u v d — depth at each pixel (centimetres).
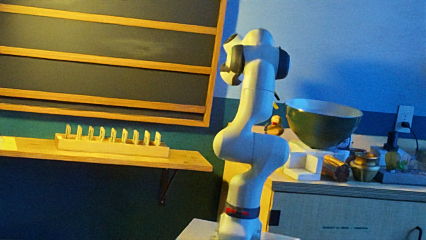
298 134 472.0
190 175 505.0
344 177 459.3
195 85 495.6
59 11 473.5
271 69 419.2
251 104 414.8
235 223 413.8
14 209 489.2
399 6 512.1
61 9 475.0
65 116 486.2
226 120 503.7
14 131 482.3
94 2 477.7
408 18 514.3
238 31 496.7
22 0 470.5
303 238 455.8
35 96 478.4
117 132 493.0
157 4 484.2
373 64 514.9
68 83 482.1
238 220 414.6
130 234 504.0
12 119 481.0
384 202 461.0
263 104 415.1
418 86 522.4
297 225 454.0
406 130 524.9
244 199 415.3
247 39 435.9
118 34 482.9
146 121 491.5
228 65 429.7
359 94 516.3
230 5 493.4
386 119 522.0
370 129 521.1
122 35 483.4
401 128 524.1
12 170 485.5
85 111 484.5
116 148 476.6
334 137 467.3
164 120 493.4
